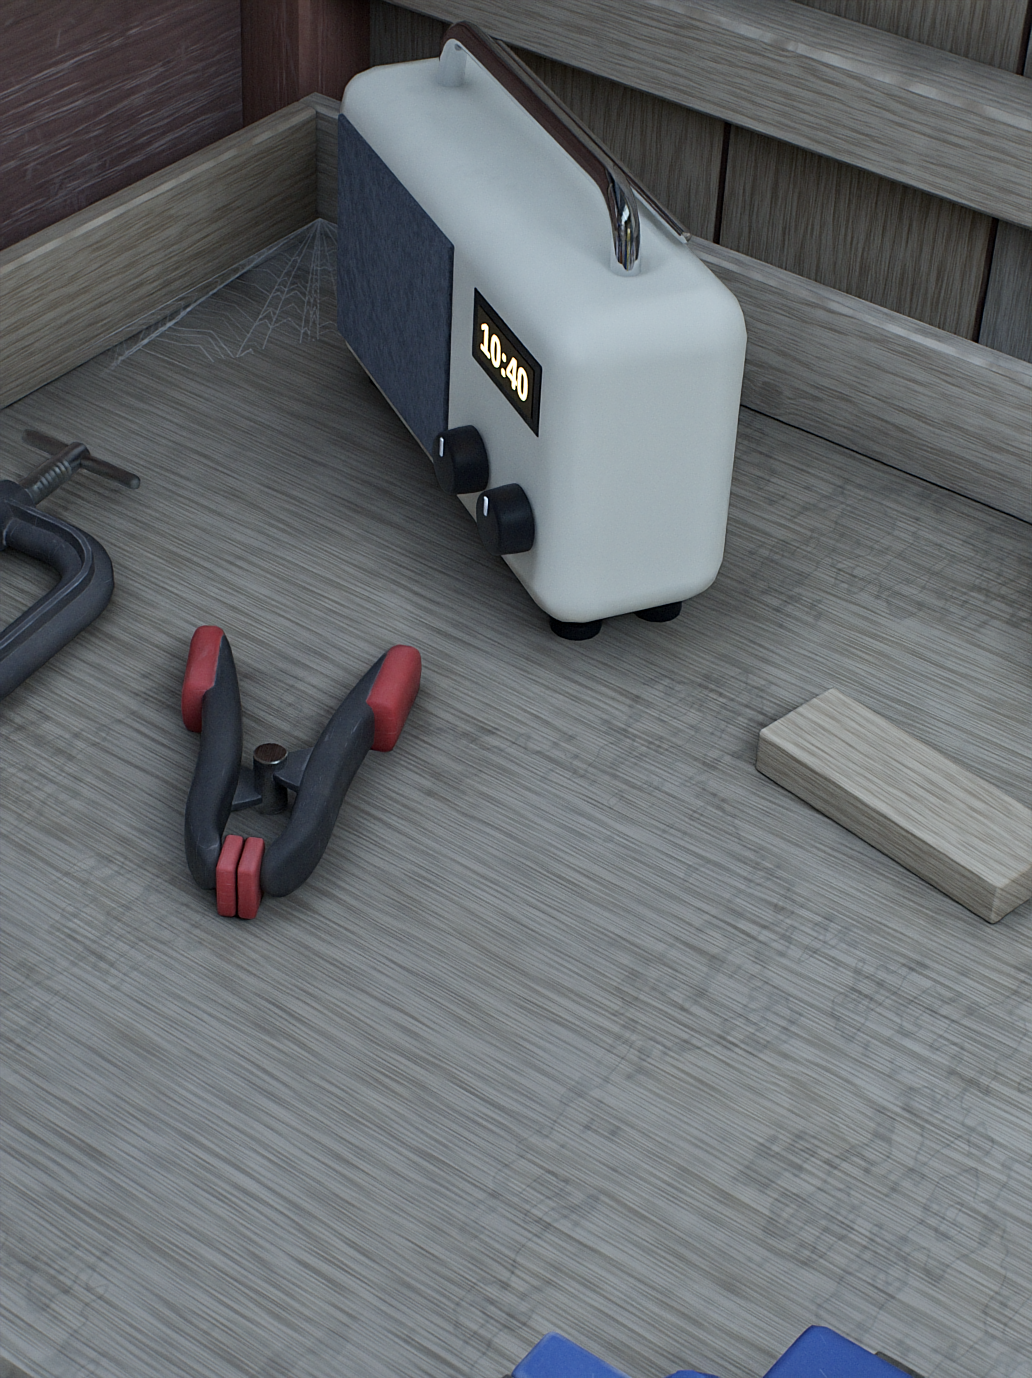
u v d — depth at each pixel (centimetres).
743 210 129.1
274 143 132.2
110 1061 91.2
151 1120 89.1
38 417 123.2
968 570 116.9
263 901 97.9
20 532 112.6
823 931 98.0
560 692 108.6
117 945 95.7
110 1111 89.4
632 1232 86.3
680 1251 85.7
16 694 106.8
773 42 118.2
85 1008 93.1
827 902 99.3
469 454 110.2
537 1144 89.1
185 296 131.2
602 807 103.0
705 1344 82.8
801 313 121.9
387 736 104.3
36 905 97.2
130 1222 85.6
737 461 123.0
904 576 116.3
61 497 118.1
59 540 112.3
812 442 124.6
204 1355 81.6
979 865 98.2
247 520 117.3
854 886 100.0
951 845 99.1
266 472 120.4
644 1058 92.5
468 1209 86.7
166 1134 88.7
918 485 122.1
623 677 109.6
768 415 126.1
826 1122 90.5
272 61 135.8
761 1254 85.8
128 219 125.4
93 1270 84.0
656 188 131.7
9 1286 83.4
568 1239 85.9
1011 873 98.0
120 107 130.5
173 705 106.7
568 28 124.6
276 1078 90.9
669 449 105.4
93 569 110.7
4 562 114.0
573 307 102.5
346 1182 87.4
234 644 110.1
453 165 111.3
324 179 136.2
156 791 102.5
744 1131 90.0
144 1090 90.2
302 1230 85.7
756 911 98.7
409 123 114.4
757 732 107.1
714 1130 89.9
